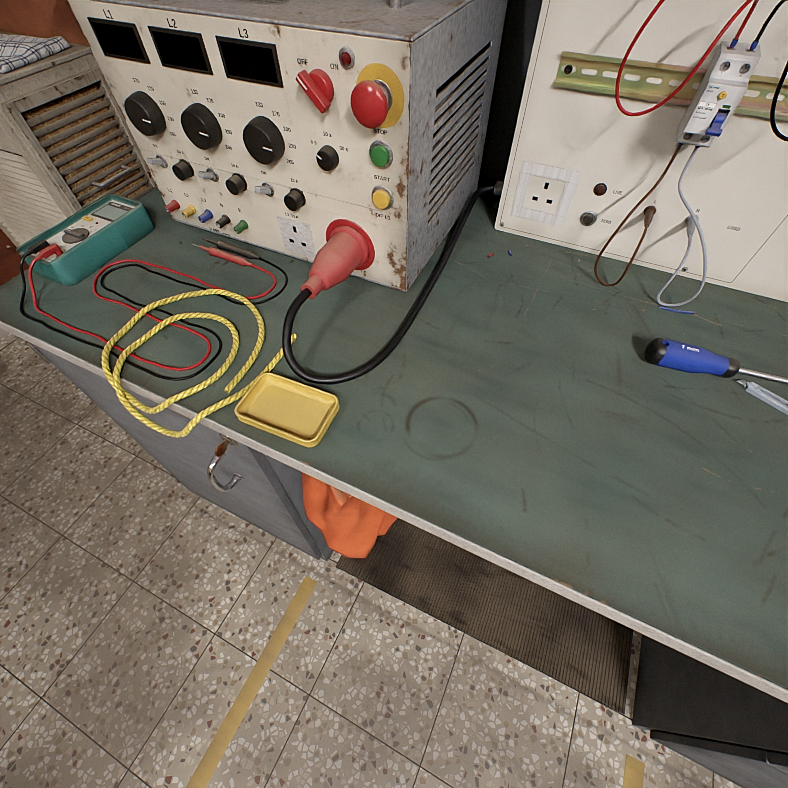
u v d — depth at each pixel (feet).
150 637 3.553
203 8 1.422
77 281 2.077
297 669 3.403
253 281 2.079
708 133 1.417
